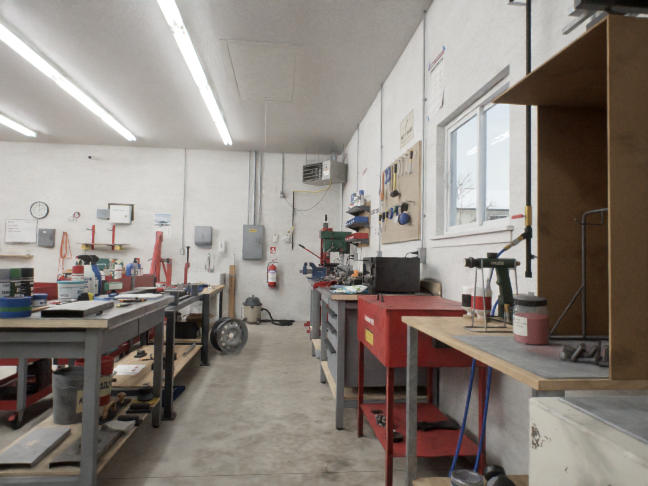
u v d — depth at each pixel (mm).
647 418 584
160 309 2836
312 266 5018
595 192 1382
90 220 7665
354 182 6591
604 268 1375
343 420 3067
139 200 7758
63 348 1875
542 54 1872
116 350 4325
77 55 4271
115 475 2239
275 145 7520
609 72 874
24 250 7537
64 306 1955
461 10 2742
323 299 3872
